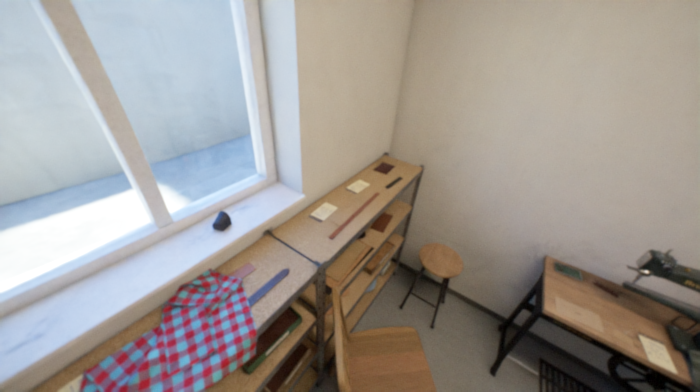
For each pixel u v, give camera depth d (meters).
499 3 1.203
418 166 1.703
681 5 0.952
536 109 1.288
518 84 1.287
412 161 1.820
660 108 1.073
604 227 1.342
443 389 1.571
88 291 0.720
